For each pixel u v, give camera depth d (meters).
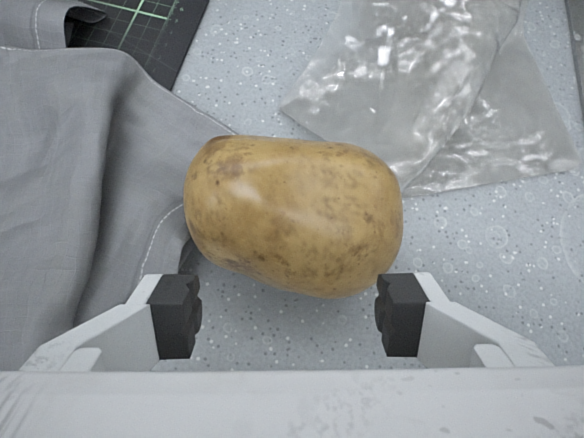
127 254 0.182
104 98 0.191
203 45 0.241
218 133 0.218
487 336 0.081
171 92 0.223
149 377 0.061
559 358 0.197
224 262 0.162
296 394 0.057
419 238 0.212
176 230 0.178
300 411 0.054
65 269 0.167
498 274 0.209
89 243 0.175
